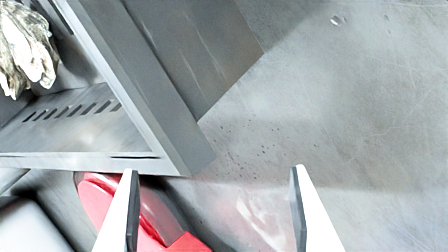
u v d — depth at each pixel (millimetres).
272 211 467
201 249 547
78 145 428
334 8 310
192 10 345
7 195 995
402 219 370
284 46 351
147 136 333
